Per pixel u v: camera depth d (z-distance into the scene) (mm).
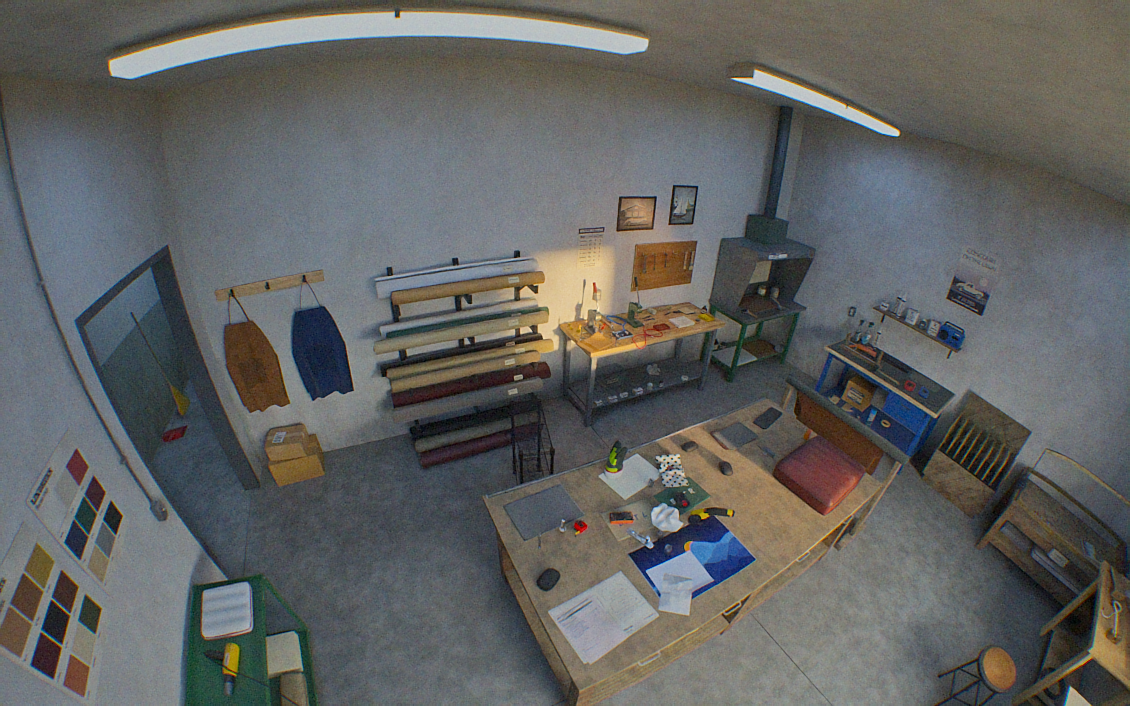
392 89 2555
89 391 1145
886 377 3601
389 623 2307
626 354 4823
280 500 3068
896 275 3824
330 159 2597
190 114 1949
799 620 2340
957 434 3031
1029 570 2027
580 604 1750
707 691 1982
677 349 5077
